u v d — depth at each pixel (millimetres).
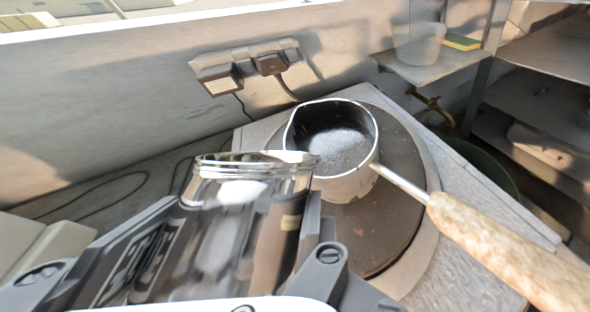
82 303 53
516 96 715
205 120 346
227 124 371
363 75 510
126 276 65
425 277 133
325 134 210
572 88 737
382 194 170
